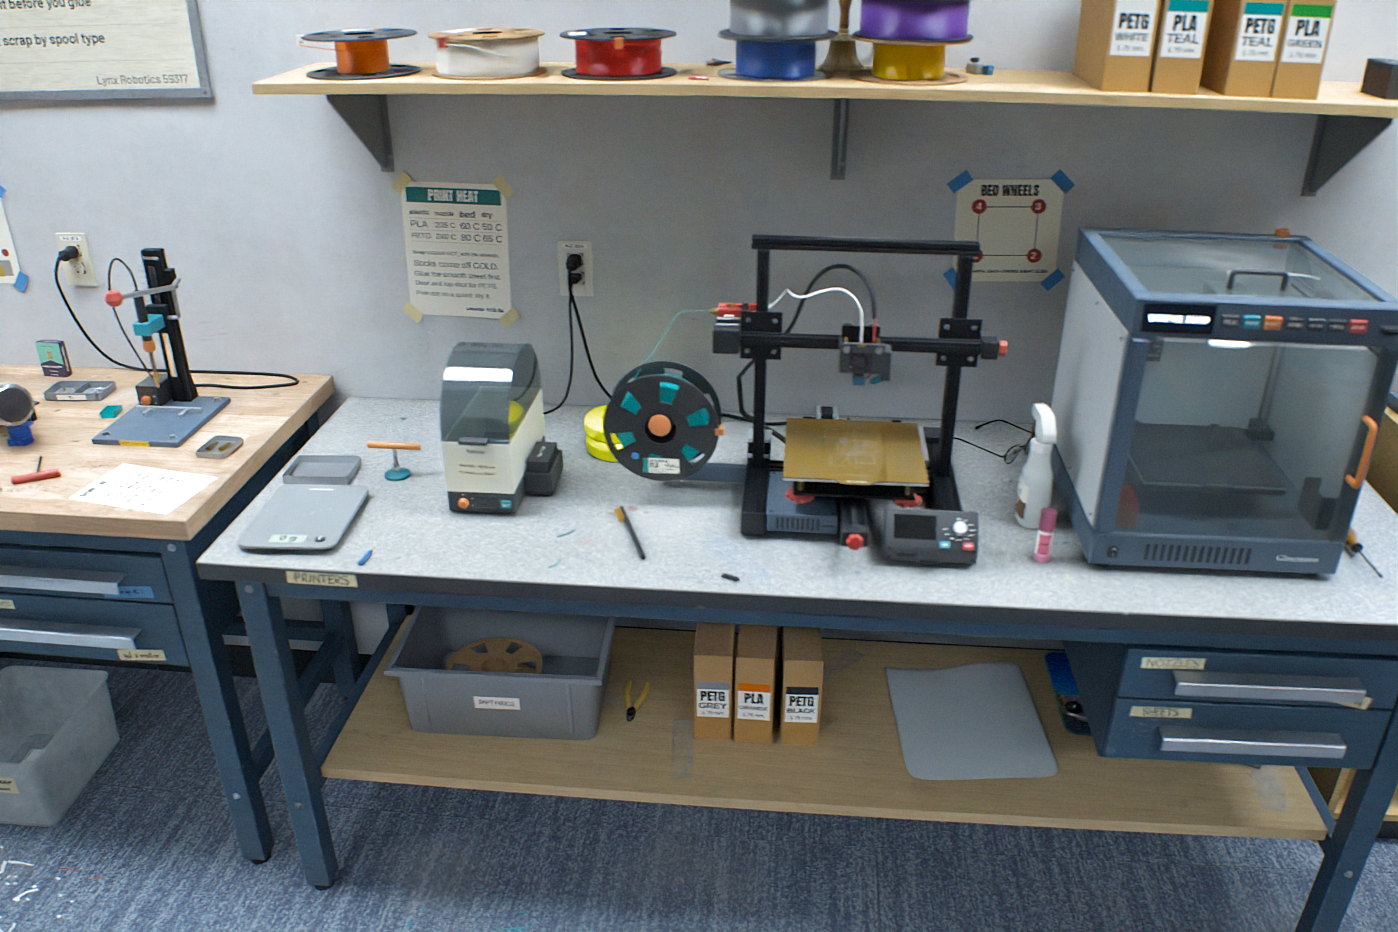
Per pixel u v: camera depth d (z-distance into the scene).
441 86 1.826
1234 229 2.078
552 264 2.244
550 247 2.228
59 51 2.130
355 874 2.240
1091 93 1.733
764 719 2.163
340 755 2.152
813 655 2.106
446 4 2.033
